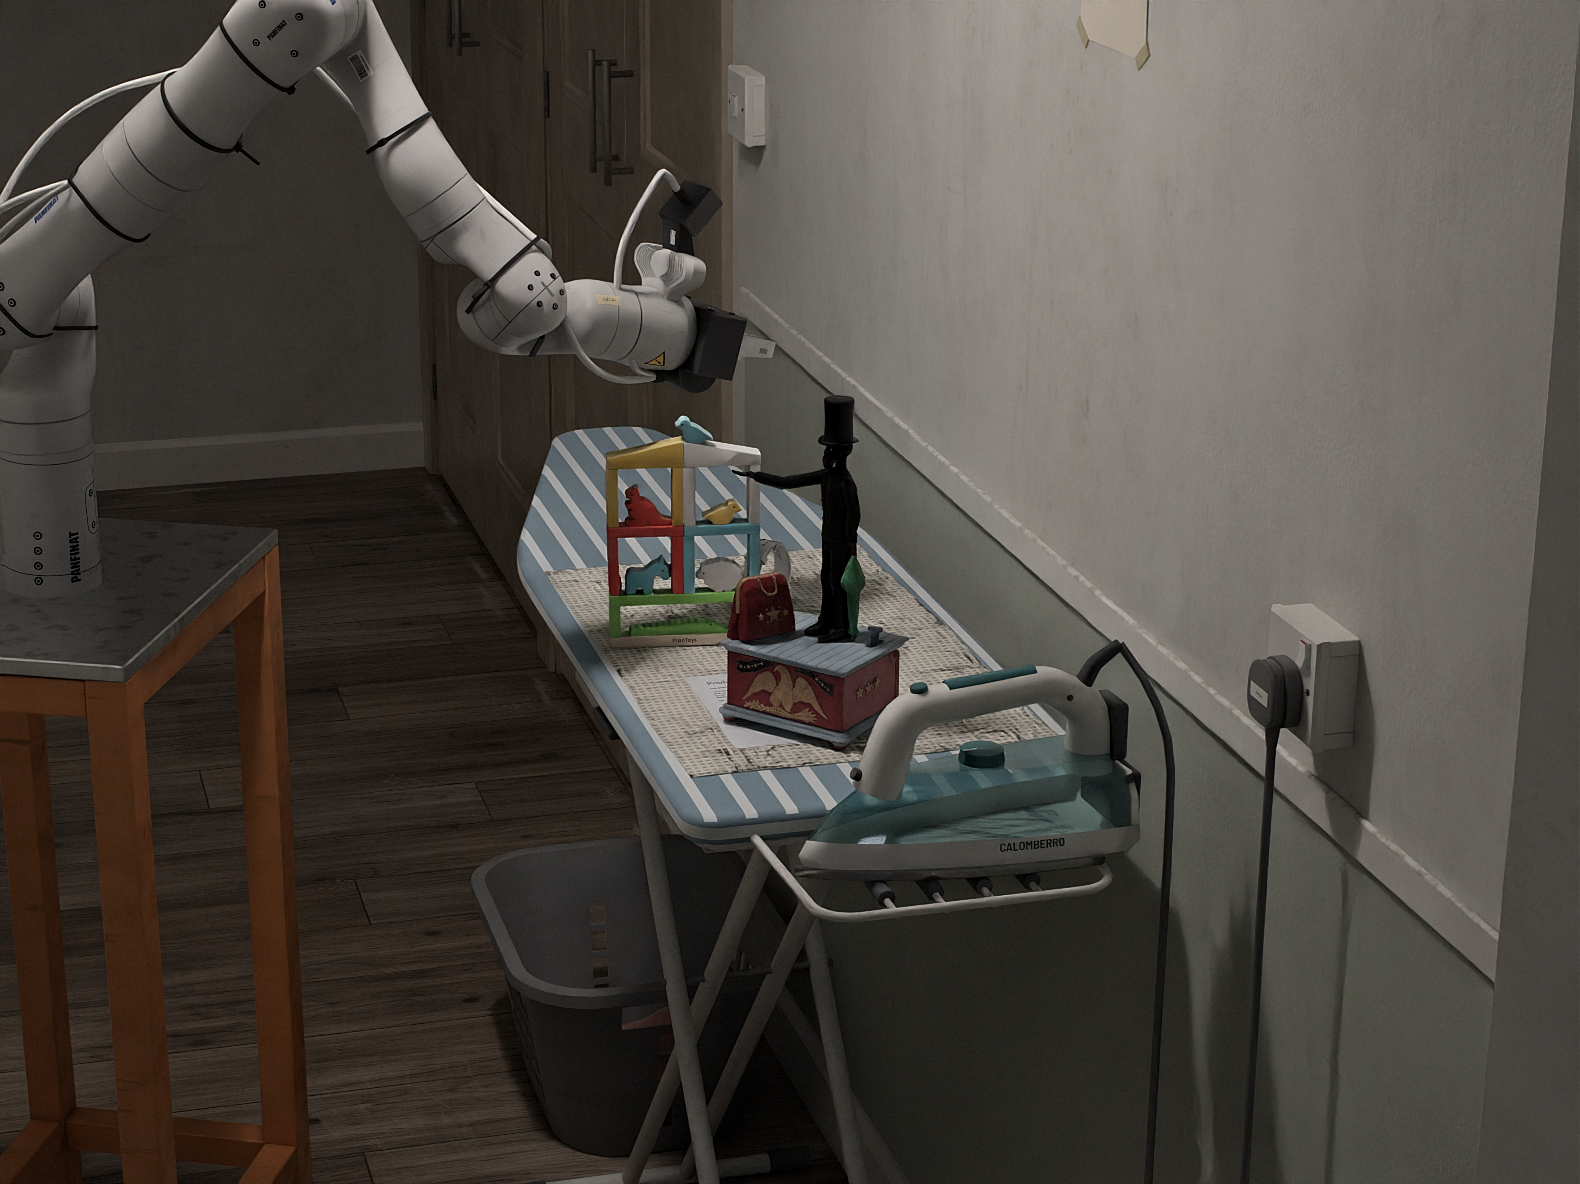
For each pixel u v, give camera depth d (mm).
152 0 5967
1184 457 2485
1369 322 2141
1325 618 2239
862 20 3231
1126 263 2571
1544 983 1363
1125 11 2521
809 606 2941
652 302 2758
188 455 6261
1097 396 2662
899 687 2733
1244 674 2404
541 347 2732
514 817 4640
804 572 3038
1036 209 2770
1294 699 2218
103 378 6177
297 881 4411
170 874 4431
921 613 2922
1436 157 2024
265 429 6304
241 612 3067
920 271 3112
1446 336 2032
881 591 2983
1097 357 2654
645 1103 3627
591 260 4750
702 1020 3136
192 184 2676
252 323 6226
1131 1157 2735
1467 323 2002
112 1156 3650
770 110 3613
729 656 2628
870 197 3257
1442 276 2030
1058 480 2774
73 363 2834
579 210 4774
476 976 4122
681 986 3042
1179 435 2491
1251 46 2291
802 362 3544
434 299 6224
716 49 3774
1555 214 1880
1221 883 2483
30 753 3164
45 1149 3266
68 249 2717
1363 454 2168
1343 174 2160
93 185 2684
